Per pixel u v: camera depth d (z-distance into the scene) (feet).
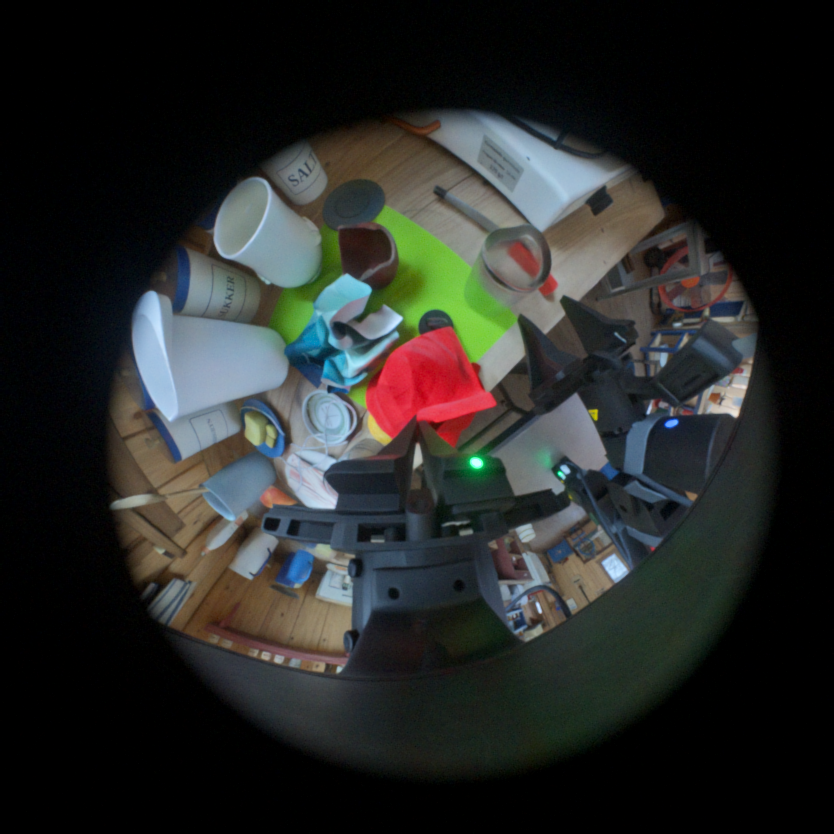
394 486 0.180
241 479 0.534
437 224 0.304
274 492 0.933
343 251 0.265
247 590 0.998
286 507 0.168
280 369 0.468
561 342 2.904
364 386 0.664
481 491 0.174
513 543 7.237
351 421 0.748
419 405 0.499
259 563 1.031
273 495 0.924
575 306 0.308
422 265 0.411
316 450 0.807
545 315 0.544
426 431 0.312
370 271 0.299
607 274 1.483
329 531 0.172
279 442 0.715
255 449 0.731
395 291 0.463
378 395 0.497
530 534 5.655
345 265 0.314
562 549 9.697
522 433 0.867
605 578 6.241
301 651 0.832
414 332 0.570
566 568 9.135
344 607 2.052
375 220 0.258
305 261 0.231
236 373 0.262
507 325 0.576
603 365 0.299
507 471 1.010
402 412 0.518
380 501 0.185
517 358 0.663
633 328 0.226
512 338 0.611
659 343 2.236
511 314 0.547
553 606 6.583
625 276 1.234
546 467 1.042
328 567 1.835
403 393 0.486
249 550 0.984
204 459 0.520
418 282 0.452
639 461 0.237
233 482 0.480
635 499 0.291
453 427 0.566
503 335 0.603
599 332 0.308
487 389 0.738
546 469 1.054
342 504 0.171
